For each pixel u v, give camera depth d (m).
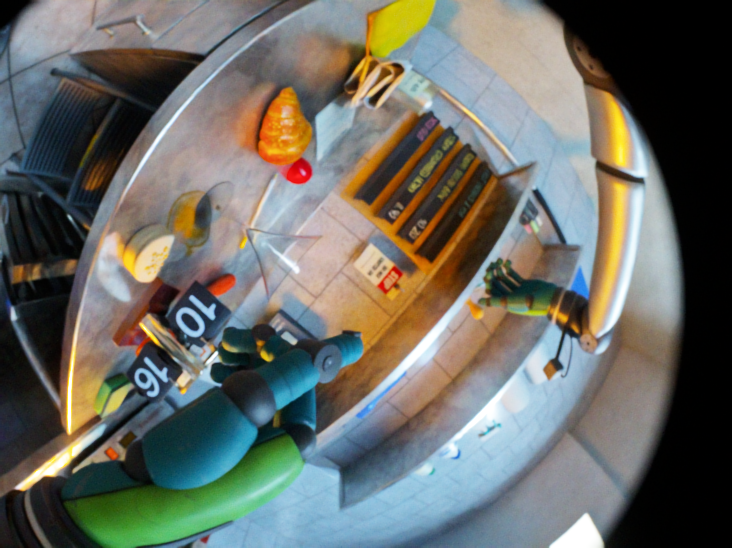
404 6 0.105
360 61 0.230
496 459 0.644
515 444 0.613
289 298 0.661
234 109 0.180
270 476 0.065
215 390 0.074
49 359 0.845
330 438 0.550
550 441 0.563
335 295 0.638
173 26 0.120
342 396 0.568
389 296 0.583
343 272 0.622
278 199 0.503
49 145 0.305
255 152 0.280
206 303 0.318
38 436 0.518
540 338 0.361
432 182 0.513
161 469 0.051
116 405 0.373
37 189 0.387
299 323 0.671
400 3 0.098
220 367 0.140
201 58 0.140
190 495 0.050
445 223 0.497
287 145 0.248
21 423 0.474
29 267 0.270
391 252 0.588
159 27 0.118
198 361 0.306
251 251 0.633
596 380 0.430
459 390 0.558
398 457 0.577
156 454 0.054
